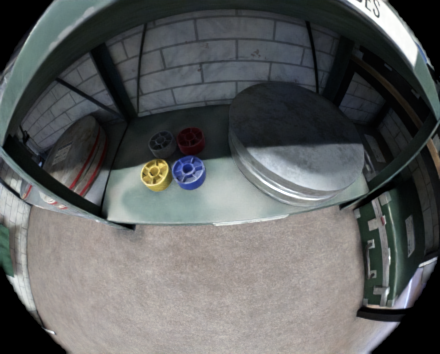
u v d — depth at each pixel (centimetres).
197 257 38.2
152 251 39.1
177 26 26.4
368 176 37.5
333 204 30.0
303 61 35.4
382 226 23.8
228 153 39.0
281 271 34.0
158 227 43.2
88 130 36.5
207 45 32.8
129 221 30.6
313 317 22.9
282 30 27.3
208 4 10.2
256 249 38.4
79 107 40.8
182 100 49.5
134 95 44.2
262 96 36.6
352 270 28.4
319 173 23.6
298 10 7.3
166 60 35.4
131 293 30.8
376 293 14.3
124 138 45.7
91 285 29.5
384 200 24.6
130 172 37.9
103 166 40.0
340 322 17.5
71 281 27.6
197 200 32.9
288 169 24.6
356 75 33.8
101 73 29.6
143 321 25.3
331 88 41.4
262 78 43.0
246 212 30.8
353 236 34.9
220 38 31.0
